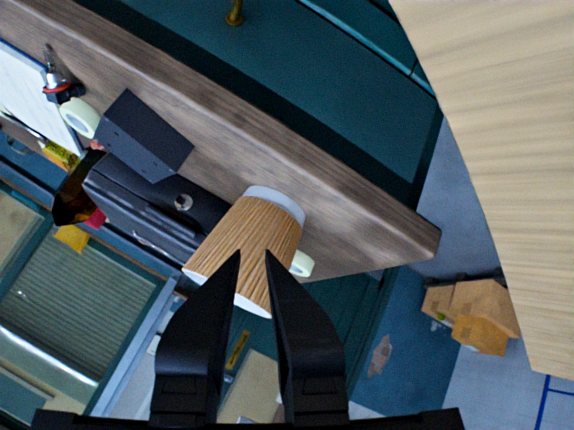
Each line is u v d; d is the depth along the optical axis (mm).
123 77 269
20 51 306
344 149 309
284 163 276
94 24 251
